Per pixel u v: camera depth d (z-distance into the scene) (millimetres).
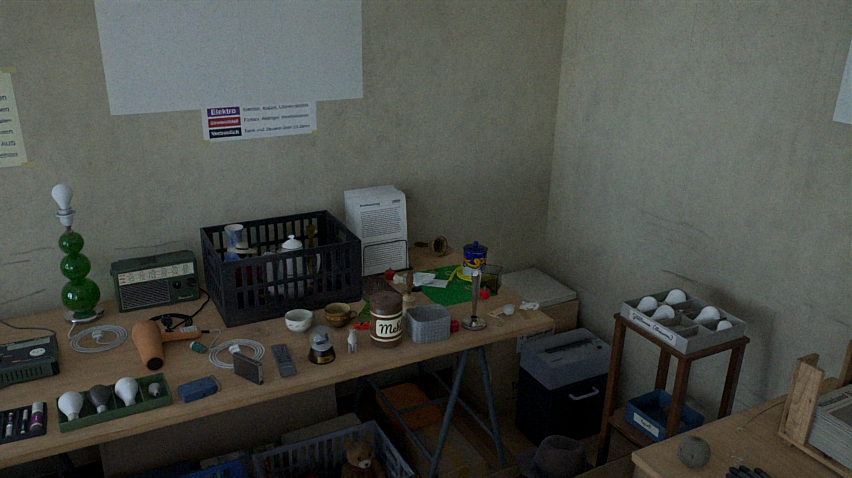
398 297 2188
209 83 2418
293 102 2579
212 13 2346
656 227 2724
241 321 2308
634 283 2884
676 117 2550
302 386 2008
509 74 2976
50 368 1996
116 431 1790
